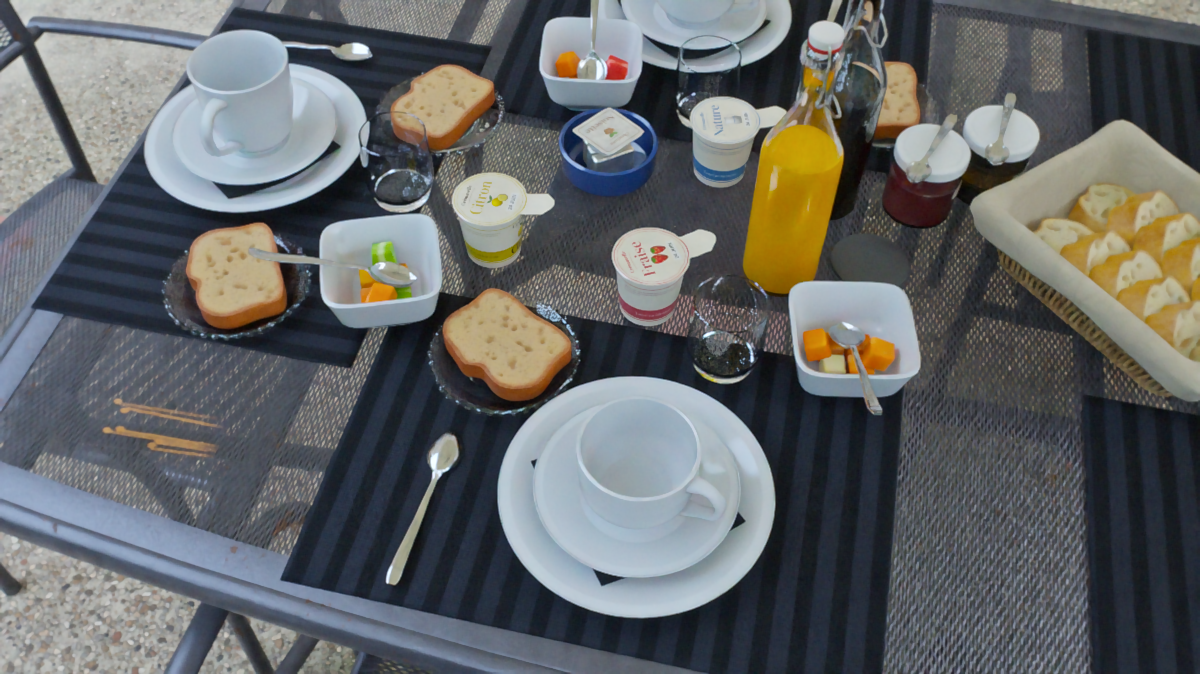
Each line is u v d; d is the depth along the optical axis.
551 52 1.207
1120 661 0.847
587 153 1.131
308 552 0.893
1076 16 1.321
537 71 1.248
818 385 0.946
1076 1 2.564
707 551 0.864
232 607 0.879
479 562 0.890
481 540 0.901
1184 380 0.921
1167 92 1.238
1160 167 1.076
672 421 0.888
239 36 1.111
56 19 1.459
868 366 0.970
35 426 0.963
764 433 0.965
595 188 1.113
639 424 0.907
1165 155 1.073
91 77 2.368
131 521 0.910
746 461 0.926
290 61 1.253
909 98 1.179
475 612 0.864
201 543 0.899
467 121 1.163
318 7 1.315
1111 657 0.849
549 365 0.966
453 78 1.192
